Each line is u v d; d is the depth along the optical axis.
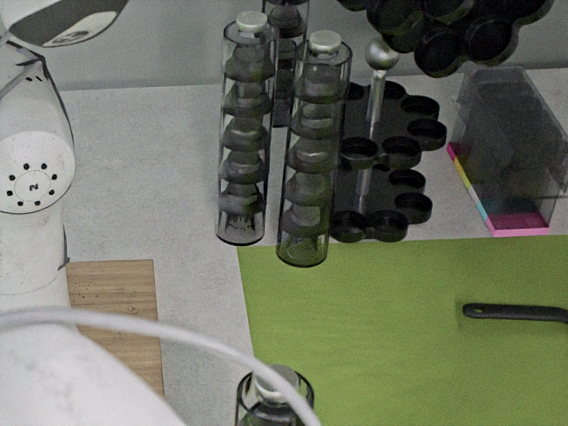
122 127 1.808
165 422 0.529
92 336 1.469
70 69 2.202
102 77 2.210
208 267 1.571
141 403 0.518
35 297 1.330
